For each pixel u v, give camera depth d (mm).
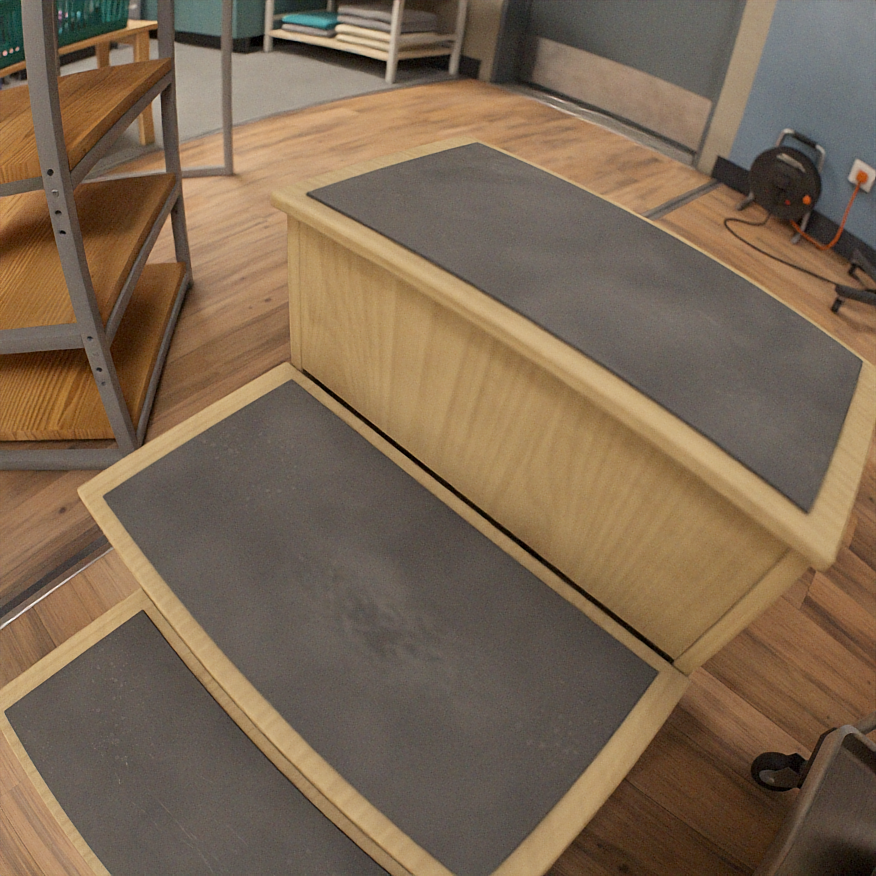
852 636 754
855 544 875
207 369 967
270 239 1249
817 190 1527
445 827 290
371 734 323
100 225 788
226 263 1176
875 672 711
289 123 1758
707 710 673
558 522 384
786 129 1583
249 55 2466
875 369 349
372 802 296
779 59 1469
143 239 789
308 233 406
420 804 298
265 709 327
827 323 1356
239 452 445
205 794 418
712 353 319
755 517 259
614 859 544
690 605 336
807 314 1363
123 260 727
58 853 461
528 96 2254
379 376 438
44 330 622
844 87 1361
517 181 434
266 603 370
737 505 264
